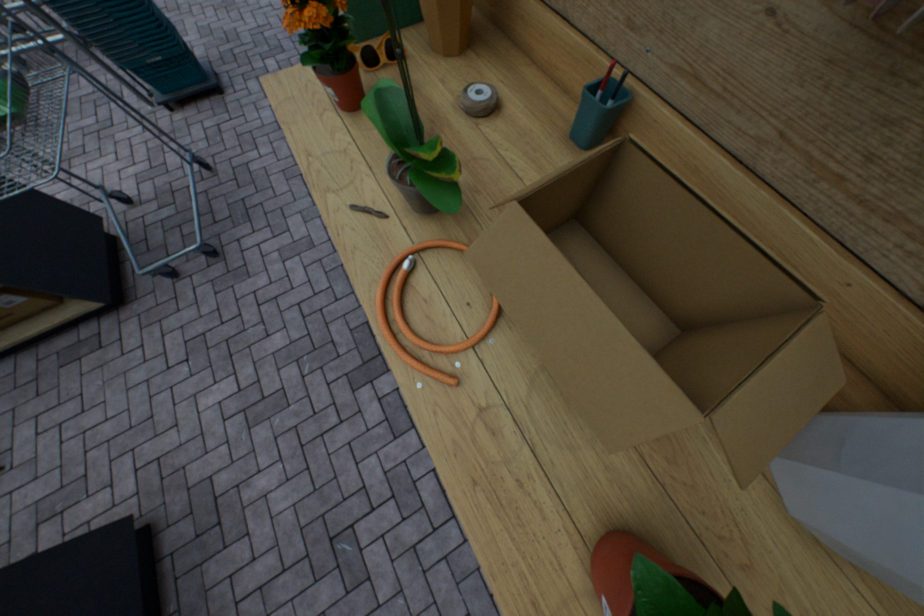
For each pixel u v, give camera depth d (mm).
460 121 592
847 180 334
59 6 1363
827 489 293
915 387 356
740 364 248
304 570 1009
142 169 1713
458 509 344
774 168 387
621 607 240
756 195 405
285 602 979
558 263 268
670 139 473
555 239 479
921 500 224
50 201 1278
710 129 431
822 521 302
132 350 1308
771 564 322
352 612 967
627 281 449
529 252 283
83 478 1118
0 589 705
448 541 1037
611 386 247
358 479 1111
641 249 399
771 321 280
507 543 331
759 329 281
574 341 263
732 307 326
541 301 279
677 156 476
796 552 326
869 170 316
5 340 1214
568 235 482
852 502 272
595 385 255
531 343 287
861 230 343
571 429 375
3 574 719
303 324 1346
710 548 328
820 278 387
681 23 399
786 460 334
